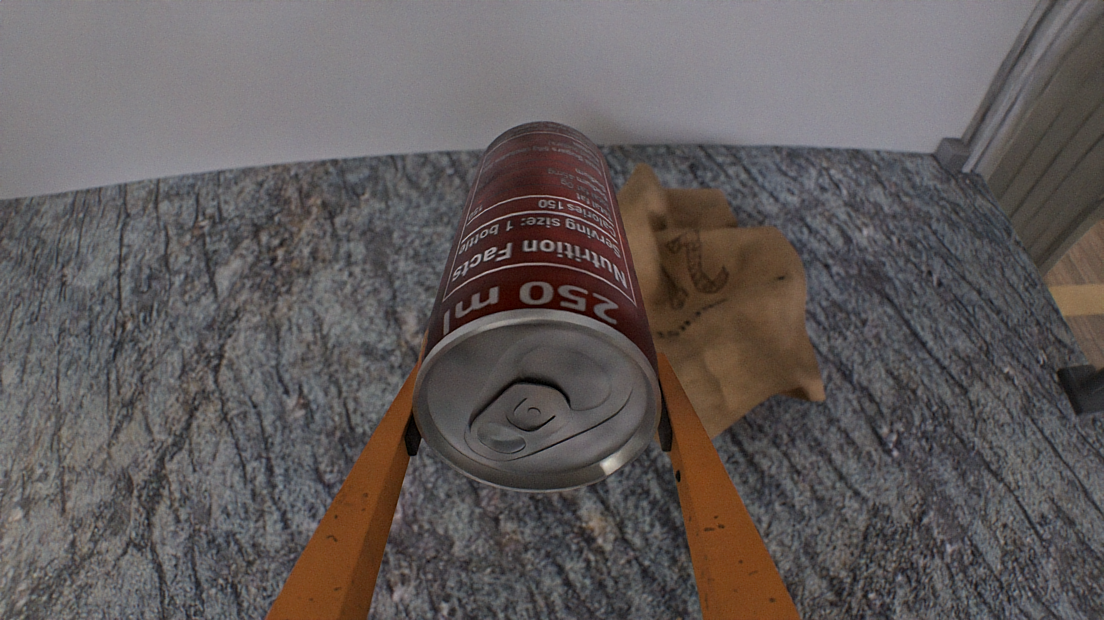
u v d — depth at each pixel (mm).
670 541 467
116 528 452
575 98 696
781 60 651
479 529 474
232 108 665
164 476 488
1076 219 1131
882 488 484
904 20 591
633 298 127
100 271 642
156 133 679
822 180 727
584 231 136
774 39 627
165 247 664
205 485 486
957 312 601
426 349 117
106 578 422
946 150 737
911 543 450
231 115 674
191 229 681
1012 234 677
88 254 660
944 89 673
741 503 98
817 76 669
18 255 662
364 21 589
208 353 573
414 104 690
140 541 447
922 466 494
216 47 589
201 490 483
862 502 478
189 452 505
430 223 679
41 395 532
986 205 710
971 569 429
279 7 560
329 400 544
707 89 689
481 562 457
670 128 740
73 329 587
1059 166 982
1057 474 475
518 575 451
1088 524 443
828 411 534
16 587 412
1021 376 547
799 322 564
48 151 672
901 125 730
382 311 606
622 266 135
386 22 593
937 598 417
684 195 702
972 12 570
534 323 105
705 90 690
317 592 82
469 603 436
